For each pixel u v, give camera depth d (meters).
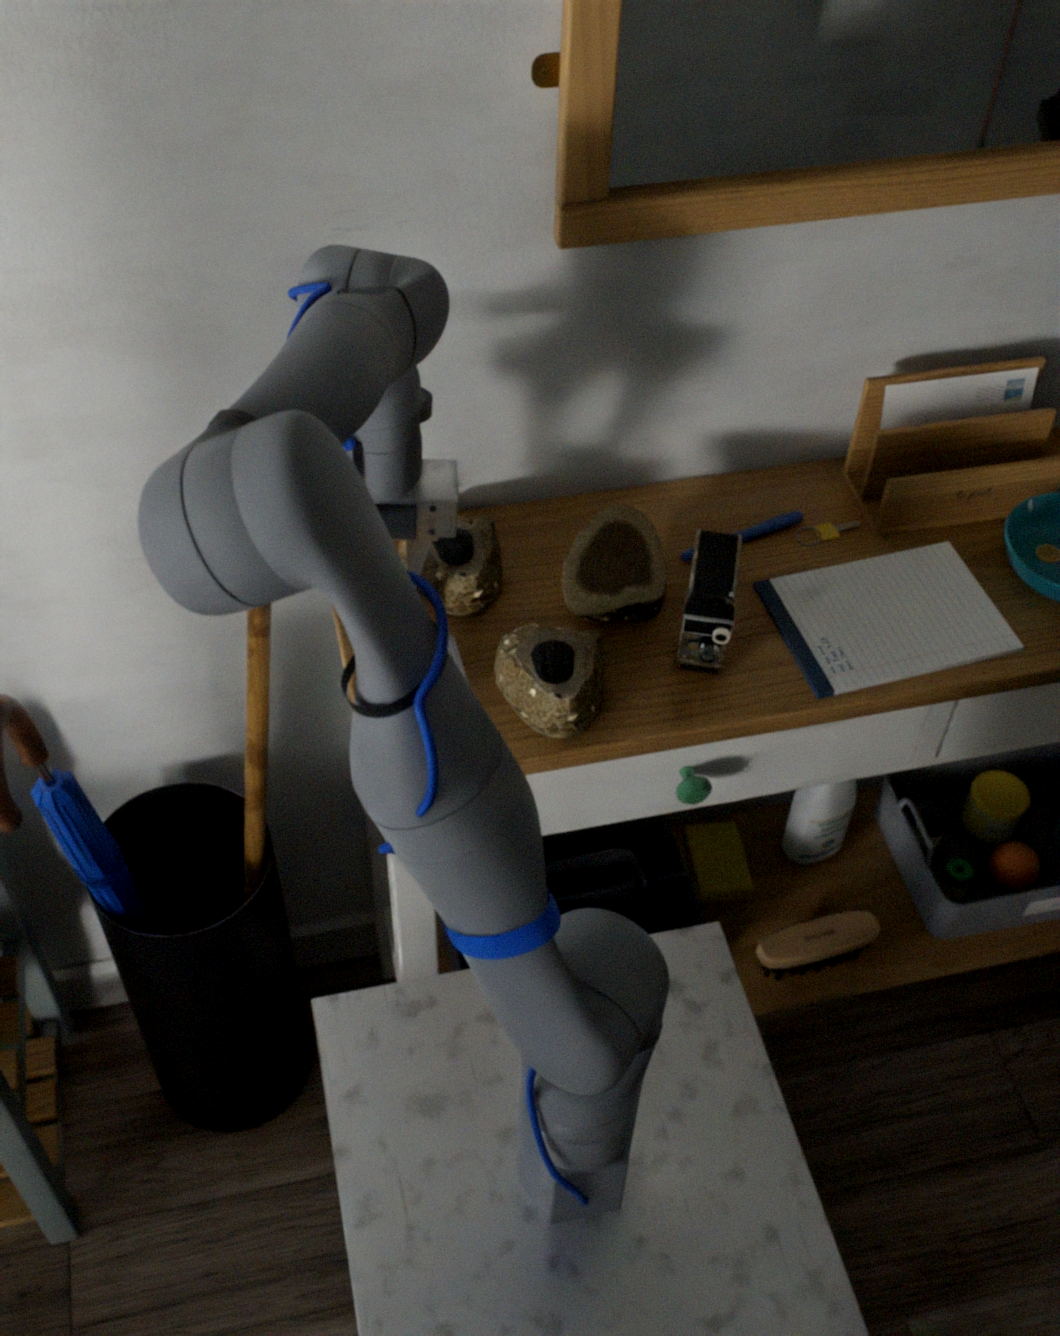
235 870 1.752
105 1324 1.697
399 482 1.136
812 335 1.408
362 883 1.923
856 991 1.796
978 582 1.413
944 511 1.448
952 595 1.391
